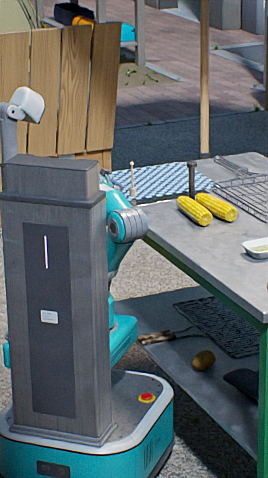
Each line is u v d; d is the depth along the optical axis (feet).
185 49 31.102
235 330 11.841
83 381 9.921
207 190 11.605
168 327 11.943
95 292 9.628
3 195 9.573
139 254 16.670
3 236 9.715
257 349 11.376
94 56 17.124
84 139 17.853
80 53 17.003
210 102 25.353
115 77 17.466
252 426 9.982
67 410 10.073
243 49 30.938
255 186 11.697
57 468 10.228
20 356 10.067
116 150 21.873
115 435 10.232
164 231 10.488
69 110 17.461
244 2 33.215
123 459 10.120
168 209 11.071
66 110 17.440
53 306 9.764
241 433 9.873
